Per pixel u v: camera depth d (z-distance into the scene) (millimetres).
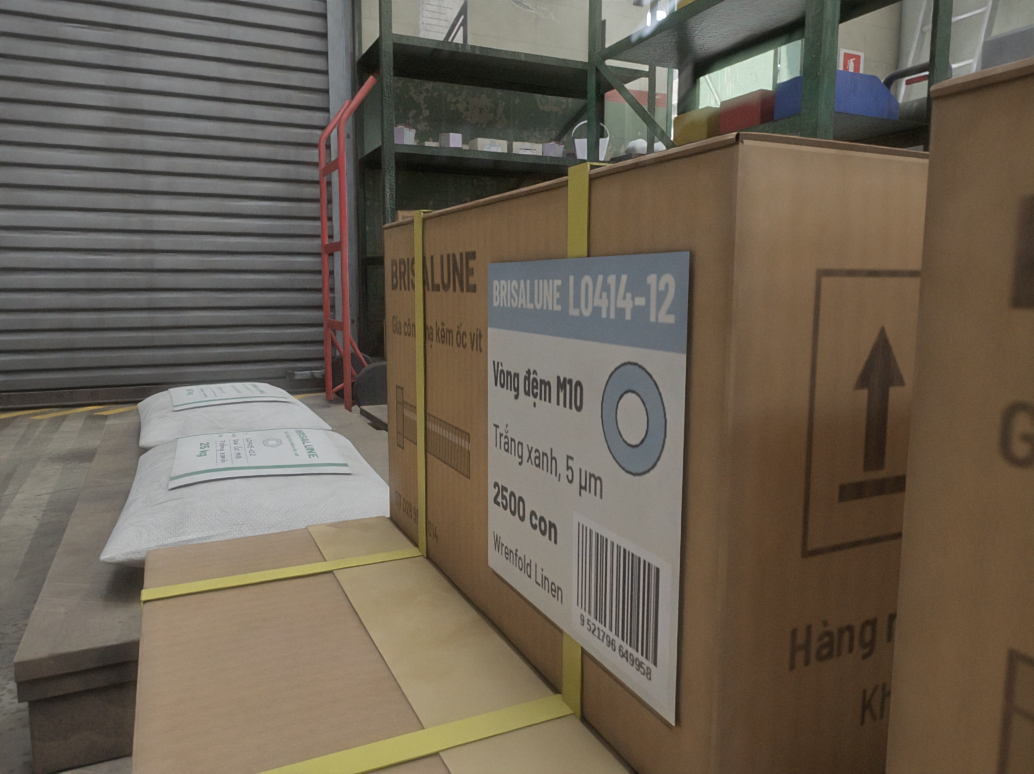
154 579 364
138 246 2850
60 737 675
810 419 185
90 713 683
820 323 183
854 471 194
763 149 169
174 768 222
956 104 123
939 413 128
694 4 1601
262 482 859
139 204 2835
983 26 3814
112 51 2751
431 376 370
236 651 292
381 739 236
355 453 1048
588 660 239
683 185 184
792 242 176
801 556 189
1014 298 115
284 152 3035
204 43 2871
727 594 180
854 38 4351
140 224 2844
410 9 3241
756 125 1454
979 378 121
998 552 120
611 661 223
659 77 3818
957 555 126
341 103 3082
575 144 3240
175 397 1453
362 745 233
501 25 3426
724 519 178
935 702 131
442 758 225
